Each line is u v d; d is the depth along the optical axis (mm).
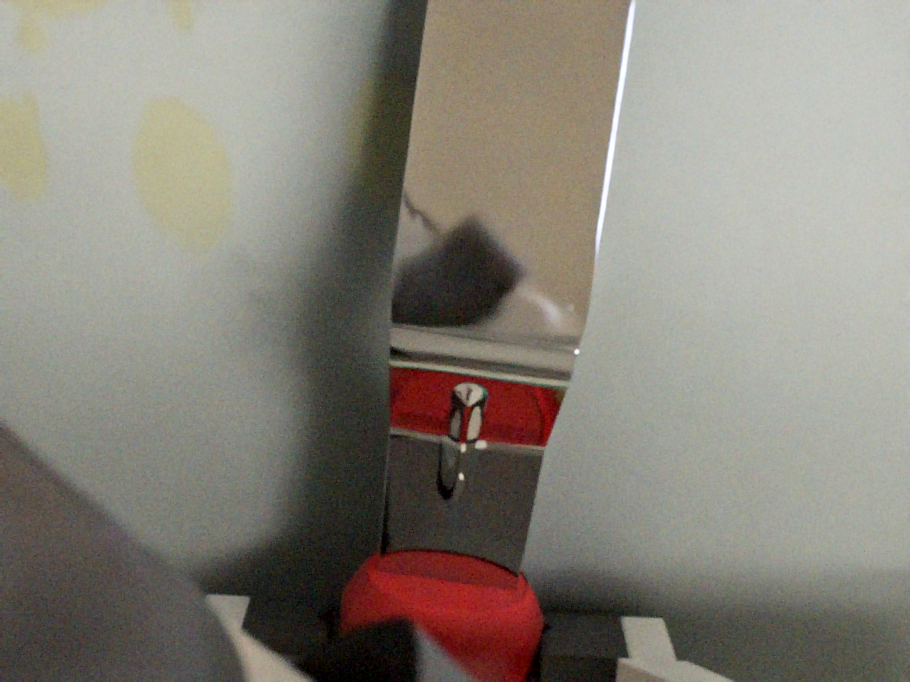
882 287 217
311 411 225
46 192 218
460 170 192
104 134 215
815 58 209
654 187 214
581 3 190
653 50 209
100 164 216
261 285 220
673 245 216
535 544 229
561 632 220
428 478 209
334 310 221
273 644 212
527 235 192
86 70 213
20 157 216
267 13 210
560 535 229
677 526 228
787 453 224
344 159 215
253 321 222
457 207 192
